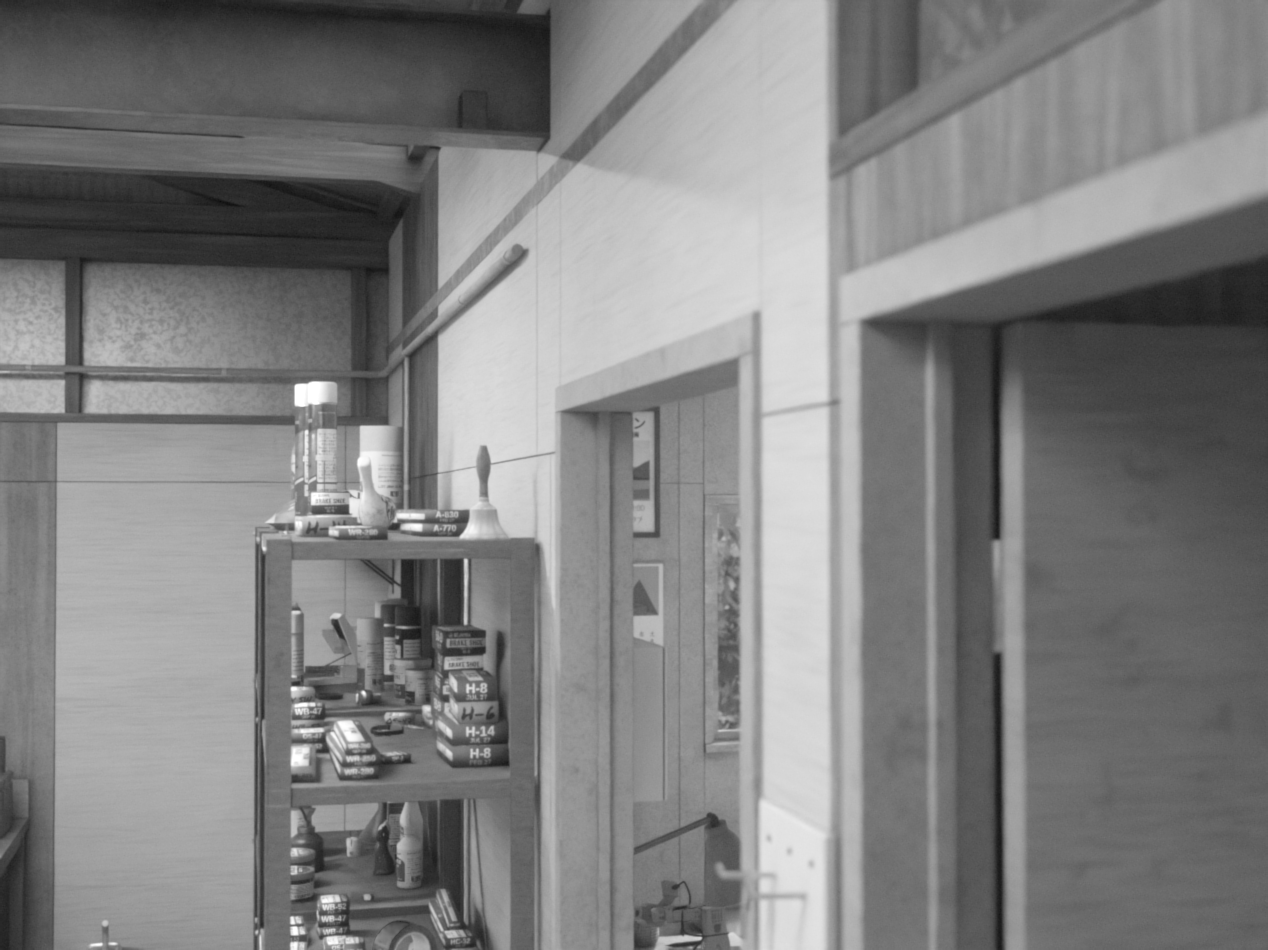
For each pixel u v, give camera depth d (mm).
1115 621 1262
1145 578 1268
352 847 3990
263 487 5237
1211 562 1280
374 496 3585
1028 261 991
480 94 2552
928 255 1135
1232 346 1288
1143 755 1264
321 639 5271
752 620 1522
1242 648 1284
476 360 3361
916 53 1378
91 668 5098
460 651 2952
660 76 1893
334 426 3606
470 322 3451
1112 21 915
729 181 1627
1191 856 1271
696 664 5575
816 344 1380
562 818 2426
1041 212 975
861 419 1263
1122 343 1268
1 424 5049
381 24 2563
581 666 2438
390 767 2722
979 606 1283
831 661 1340
